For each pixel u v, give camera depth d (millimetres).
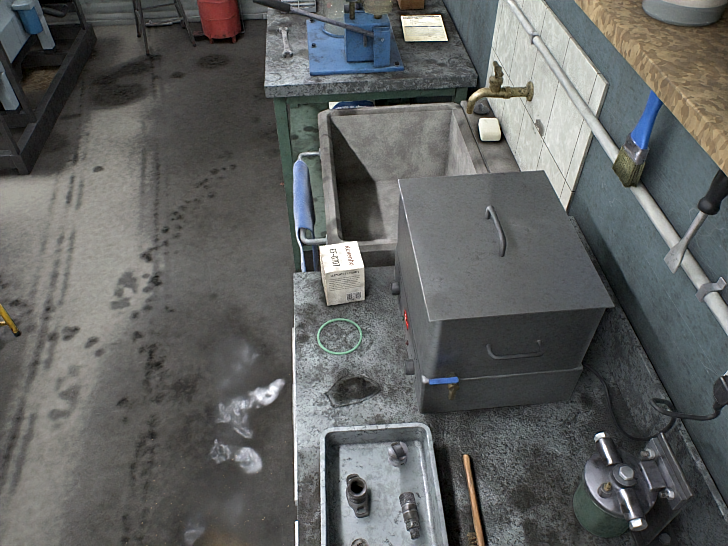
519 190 1035
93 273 2500
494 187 1041
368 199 1860
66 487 1848
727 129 486
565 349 916
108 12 4174
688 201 851
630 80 982
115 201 2837
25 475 1876
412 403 1048
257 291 2423
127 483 1856
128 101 3490
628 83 989
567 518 906
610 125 1060
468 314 838
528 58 1415
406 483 945
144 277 2482
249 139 3203
